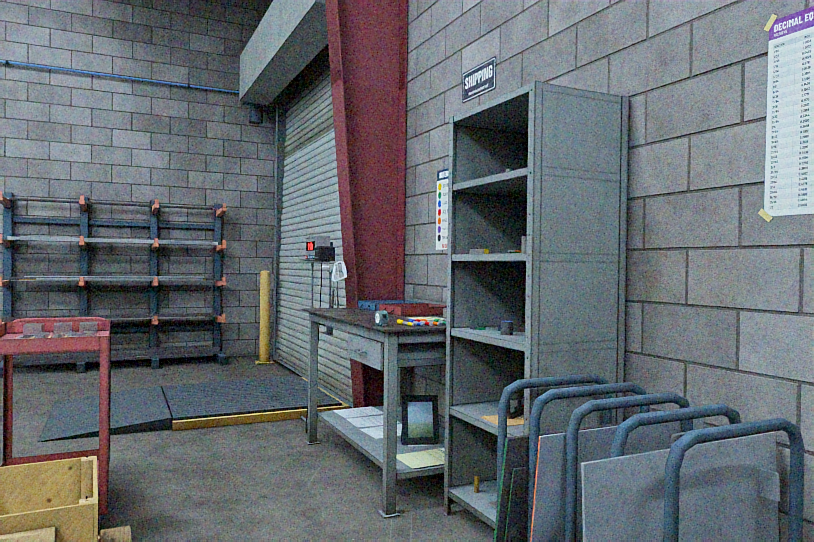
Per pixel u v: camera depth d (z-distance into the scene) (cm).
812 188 180.0
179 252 722.5
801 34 183.2
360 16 428.2
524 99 238.8
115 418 429.1
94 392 535.1
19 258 653.7
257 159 760.1
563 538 186.5
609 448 190.1
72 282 675.5
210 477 327.2
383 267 438.9
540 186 225.8
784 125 187.7
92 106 680.9
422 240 410.1
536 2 300.3
